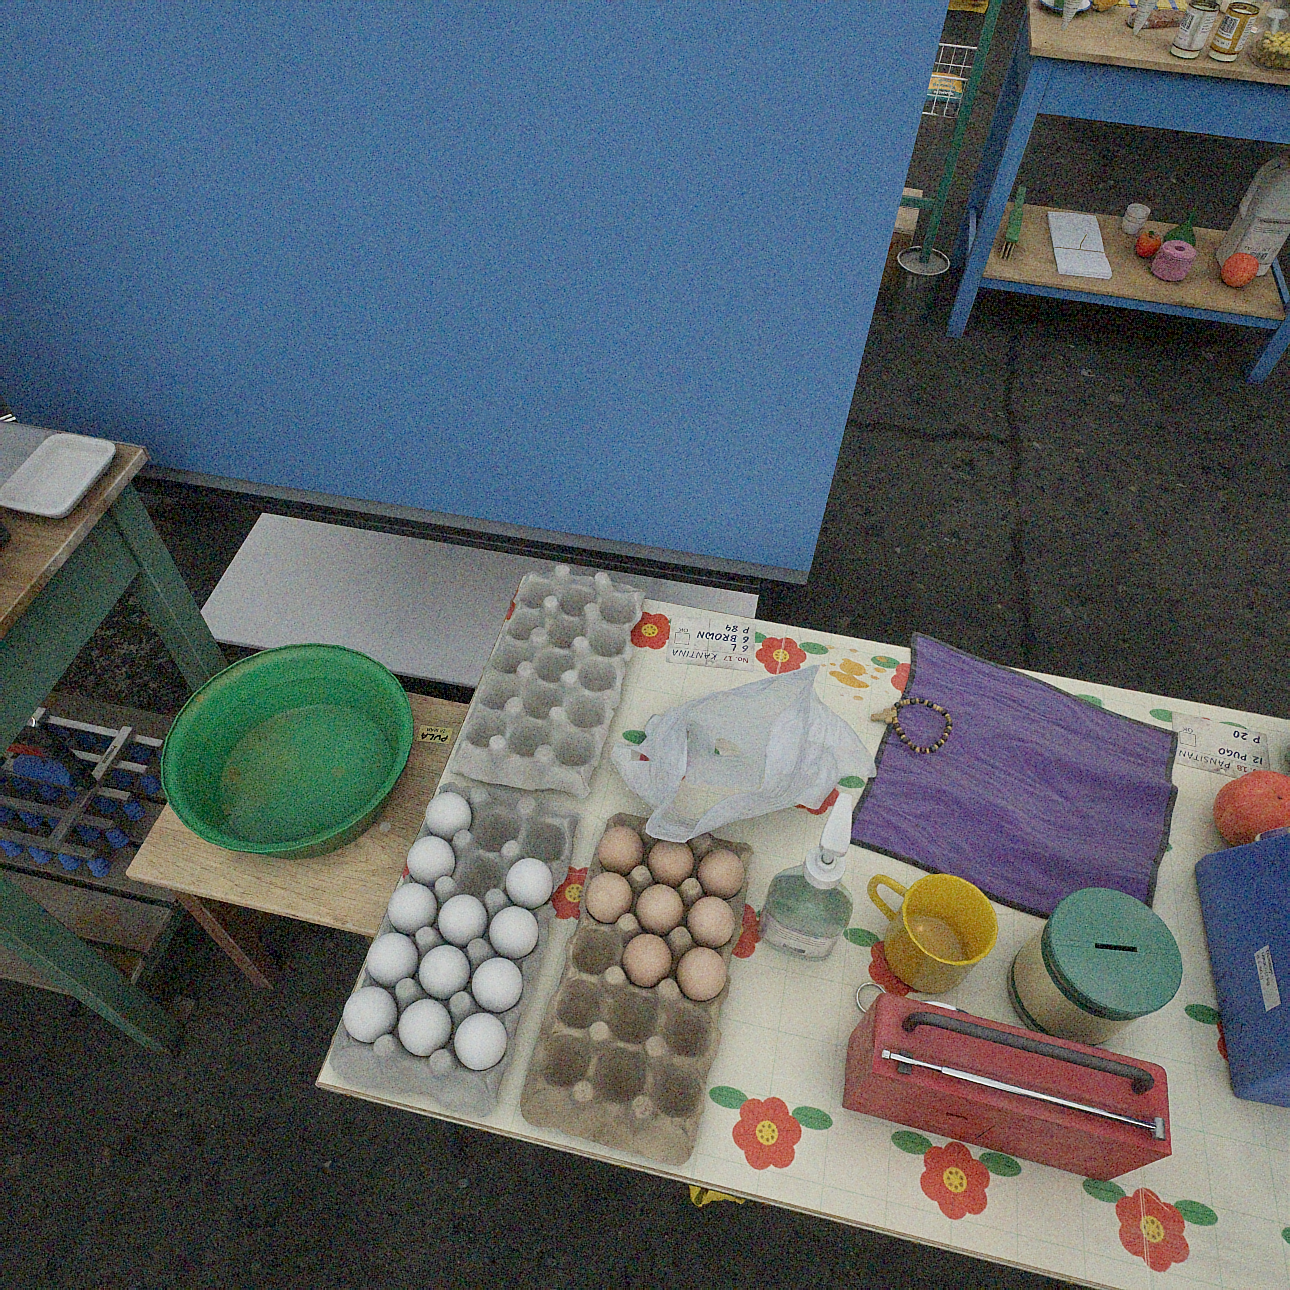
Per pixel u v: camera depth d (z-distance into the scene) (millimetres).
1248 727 1063
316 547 1821
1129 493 2316
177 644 1325
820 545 2183
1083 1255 754
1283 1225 770
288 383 1101
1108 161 3347
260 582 1764
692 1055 822
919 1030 733
